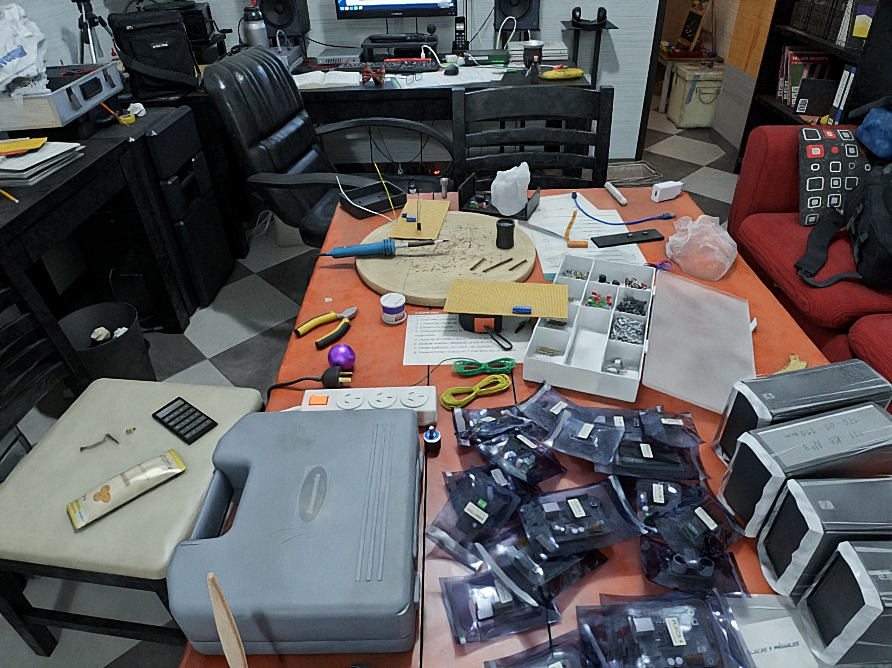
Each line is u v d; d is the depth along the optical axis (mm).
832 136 1872
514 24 2715
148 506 1014
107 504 995
